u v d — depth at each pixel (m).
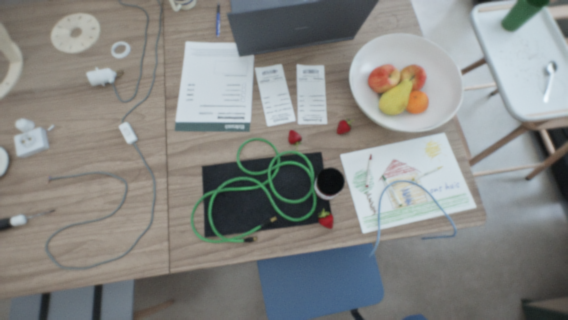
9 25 0.928
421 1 1.894
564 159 1.468
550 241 1.436
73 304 0.950
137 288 1.384
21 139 0.783
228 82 0.858
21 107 0.839
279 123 0.817
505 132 1.613
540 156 1.568
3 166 0.773
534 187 1.518
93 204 0.752
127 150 0.796
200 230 0.730
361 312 1.346
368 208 0.744
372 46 0.797
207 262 0.707
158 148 0.798
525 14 0.823
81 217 0.742
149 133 0.811
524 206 1.489
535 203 1.493
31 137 0.782
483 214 0.737
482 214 0.737
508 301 1.356
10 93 0.853
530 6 0.798
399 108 0.755
